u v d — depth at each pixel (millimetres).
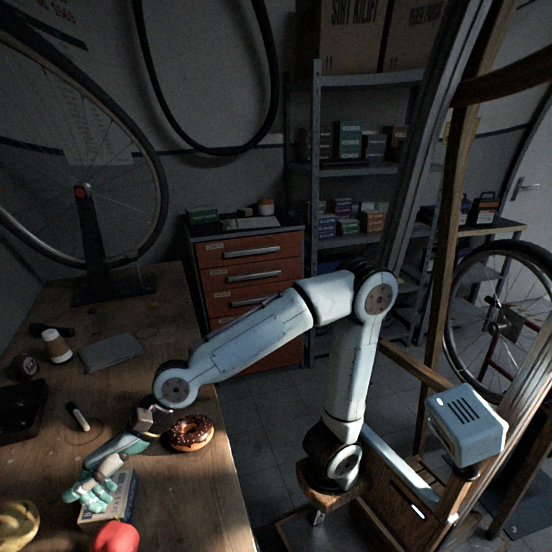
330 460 831
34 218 1677
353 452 843
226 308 2006
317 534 1363
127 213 1948
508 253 1085
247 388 2343
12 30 1075
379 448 895
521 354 2607
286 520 1412
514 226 2299
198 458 774
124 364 1062
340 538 1349
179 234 2113
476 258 1246
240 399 2257
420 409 1355
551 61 568
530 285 3218
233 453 1907
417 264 2743
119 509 633
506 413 632
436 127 678
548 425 860
